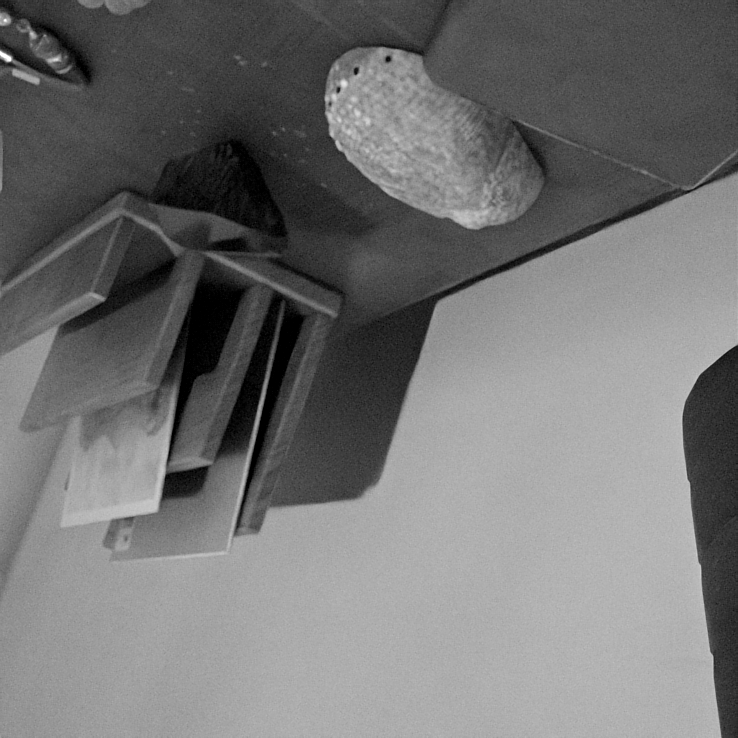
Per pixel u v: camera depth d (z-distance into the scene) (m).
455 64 0.456
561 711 0.532
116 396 0.702
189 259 0.685
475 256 0.632
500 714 0.567
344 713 0.687
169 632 0.961
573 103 0.456
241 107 0.569
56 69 0.565
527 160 0.530
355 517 0.769
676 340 0.565
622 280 0.621
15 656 1.316
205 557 0.959
